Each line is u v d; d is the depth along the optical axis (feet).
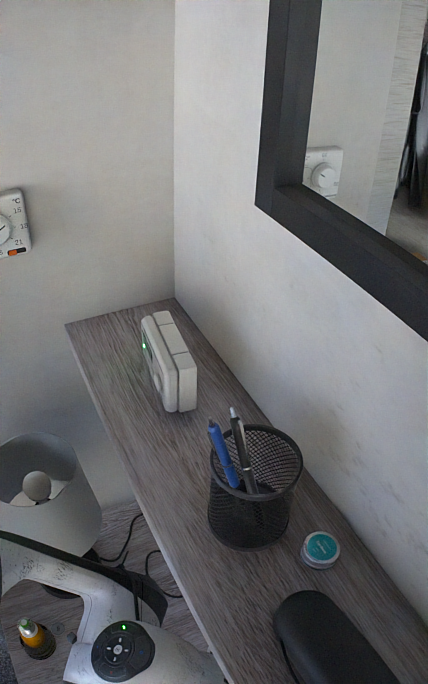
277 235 1.603
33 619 2.719
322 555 1.473
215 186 1.908
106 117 1.957
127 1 1.702
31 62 1.690
